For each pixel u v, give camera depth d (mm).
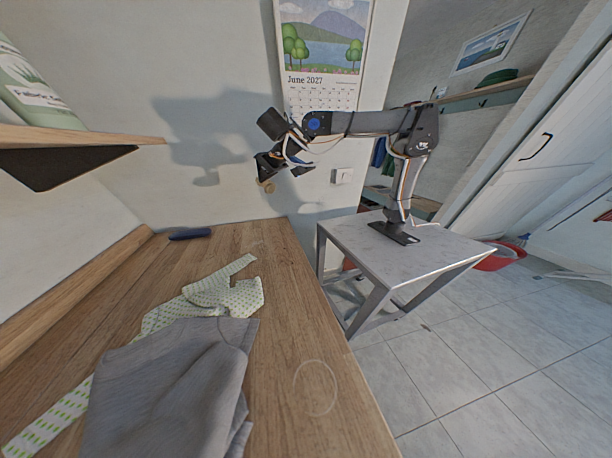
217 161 570
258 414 216
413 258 456
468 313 1051
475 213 1181
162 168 544
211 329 300
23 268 328
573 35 641
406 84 1929
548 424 639
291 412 216
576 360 815
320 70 454
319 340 294
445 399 709
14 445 198
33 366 272
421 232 582
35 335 309
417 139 336
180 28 363
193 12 353
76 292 385
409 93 1921
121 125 448
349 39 425
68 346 299
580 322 978
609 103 760
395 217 506
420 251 484
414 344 902
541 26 1023
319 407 220
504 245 1395
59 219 403
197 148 529
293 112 507
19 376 261
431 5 1180
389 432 199
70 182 445
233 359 252
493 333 940
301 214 841
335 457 184
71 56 354
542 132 784
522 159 872
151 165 530
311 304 360
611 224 1151
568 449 587
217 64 413
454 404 695
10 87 226
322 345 286
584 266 1287
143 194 586
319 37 410
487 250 478
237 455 180
